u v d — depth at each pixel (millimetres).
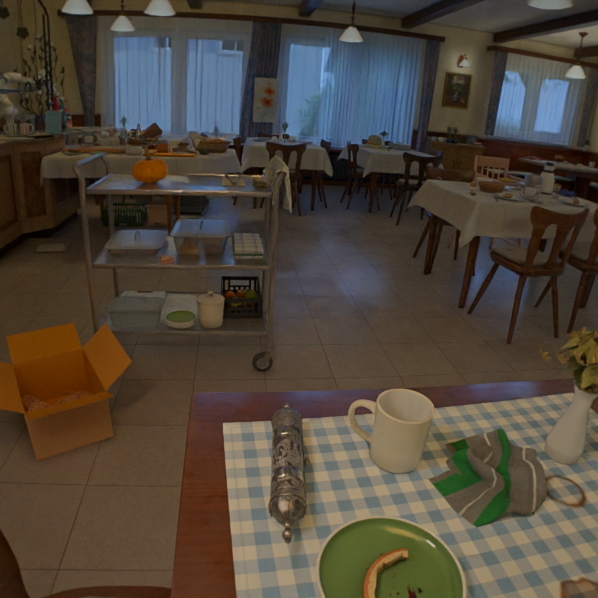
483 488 583
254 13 6315
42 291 2885
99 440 1654
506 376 2279
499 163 4059
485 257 4249
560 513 549
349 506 558
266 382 2124
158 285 3112
